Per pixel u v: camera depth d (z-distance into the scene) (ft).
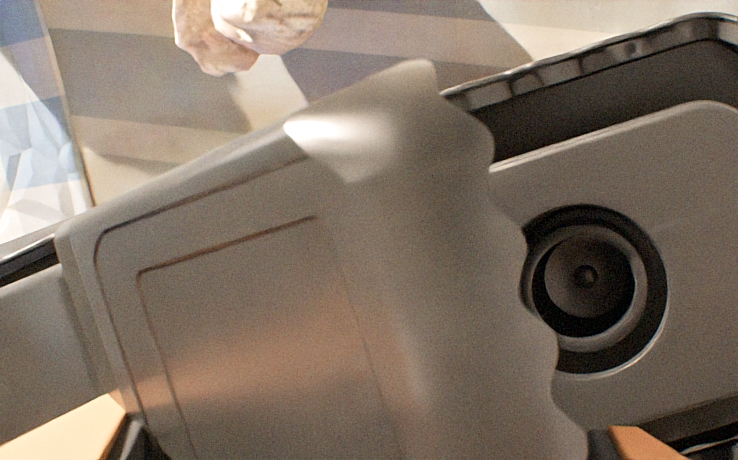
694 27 0.450
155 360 0.346
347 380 0.296
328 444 0.306
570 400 0.449
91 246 0.352
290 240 0.297
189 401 0.341
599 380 0.446
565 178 0.442
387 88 0.287
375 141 0.279
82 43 1.492
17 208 1.674
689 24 0.449
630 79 0.482
